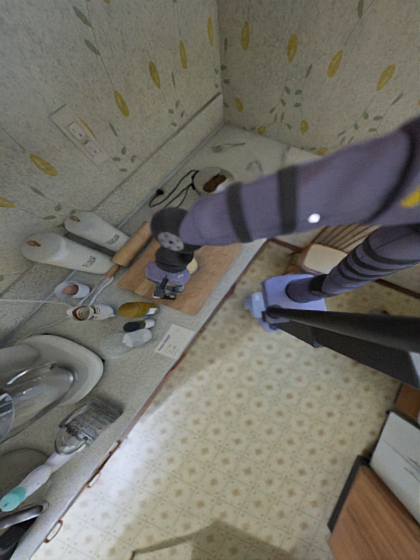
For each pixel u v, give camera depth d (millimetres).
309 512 1124
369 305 1462
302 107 559
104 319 501
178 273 269
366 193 99
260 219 128
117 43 329
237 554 1065
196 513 1105
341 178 98
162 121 494
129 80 377
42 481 320
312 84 499
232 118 680
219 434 1210
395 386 1319
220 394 1269
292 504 1131
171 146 553
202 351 1335
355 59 426
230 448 1193
